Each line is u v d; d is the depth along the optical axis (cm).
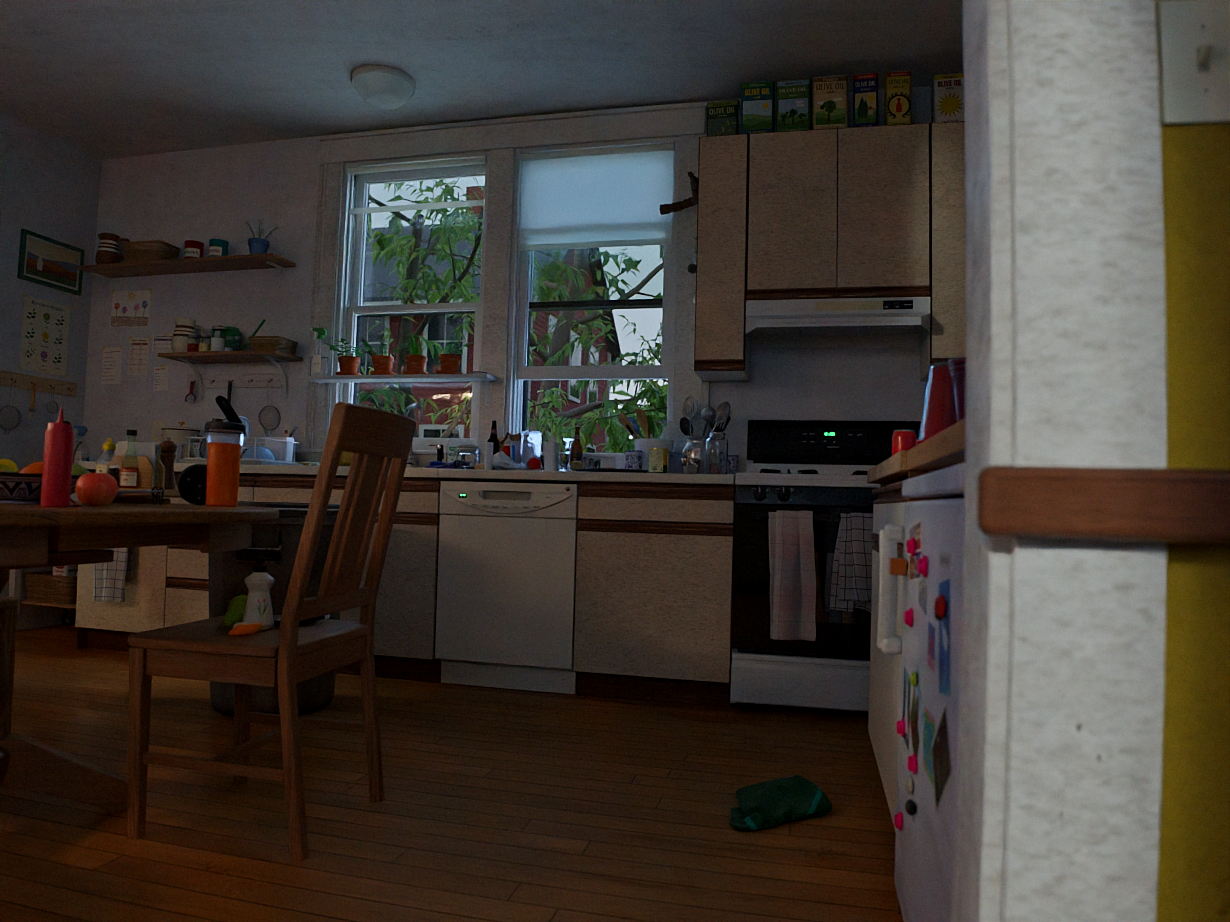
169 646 178.5
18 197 422.3
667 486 324.5
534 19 327.8
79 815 189.8
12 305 421.6
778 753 262.0
